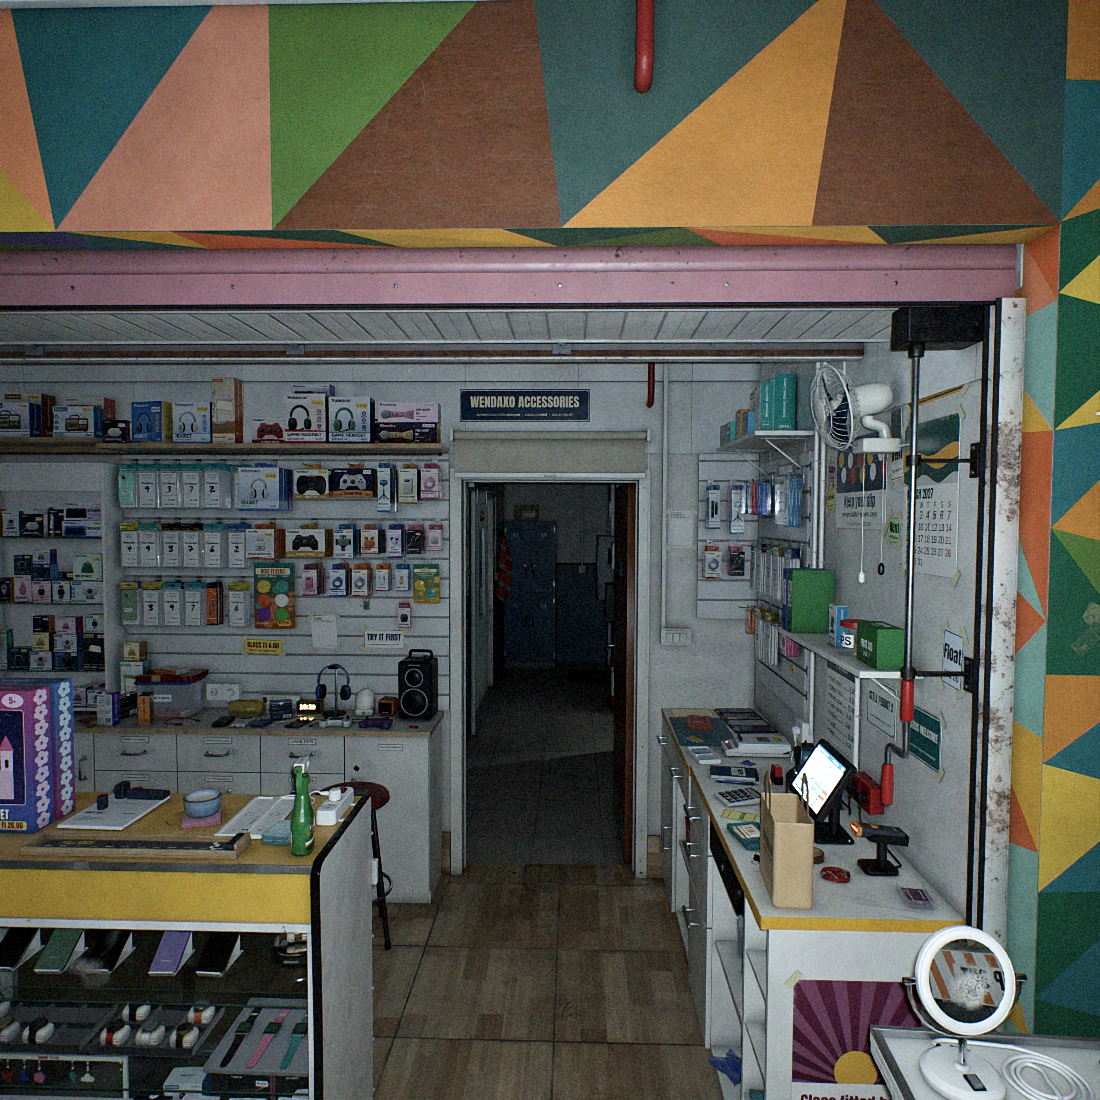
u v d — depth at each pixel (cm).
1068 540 146.5
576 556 942.4
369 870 216.3
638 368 376.9
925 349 178.1
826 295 157.3
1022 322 154.8
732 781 267.0
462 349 243.9
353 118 147.1
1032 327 152.4
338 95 147.0
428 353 244.2
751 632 359.0
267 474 365.5
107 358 247.7
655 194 146.0
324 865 176.9
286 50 146.9
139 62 147.9
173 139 148.4
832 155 144.6
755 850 213.7
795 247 157.3
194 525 380.4
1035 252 151.5
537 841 431.5
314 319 193.5
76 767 357.7
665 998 291.5
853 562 249.4
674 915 352.1
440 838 384.9
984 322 159.3
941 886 188.9
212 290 161.3
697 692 385.1
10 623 393.6
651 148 145.6
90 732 354.8
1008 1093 115.4
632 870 396.0
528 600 908.9
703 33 144.3
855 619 225.7
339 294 160.5
